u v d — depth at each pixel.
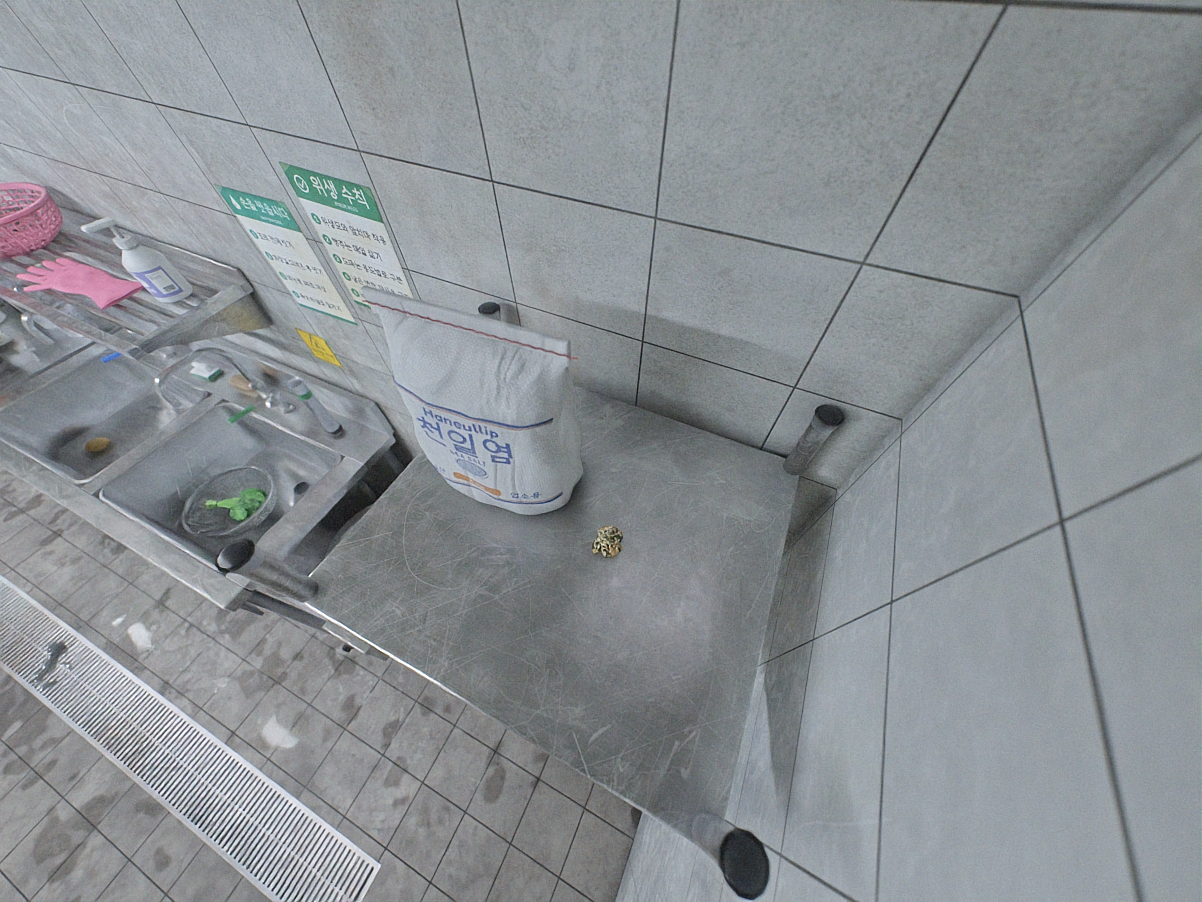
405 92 0.551
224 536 1.513
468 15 0.455
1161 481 0.232
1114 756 0.206
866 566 0.530
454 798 1.573
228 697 1.768
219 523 1.603
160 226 1.133
